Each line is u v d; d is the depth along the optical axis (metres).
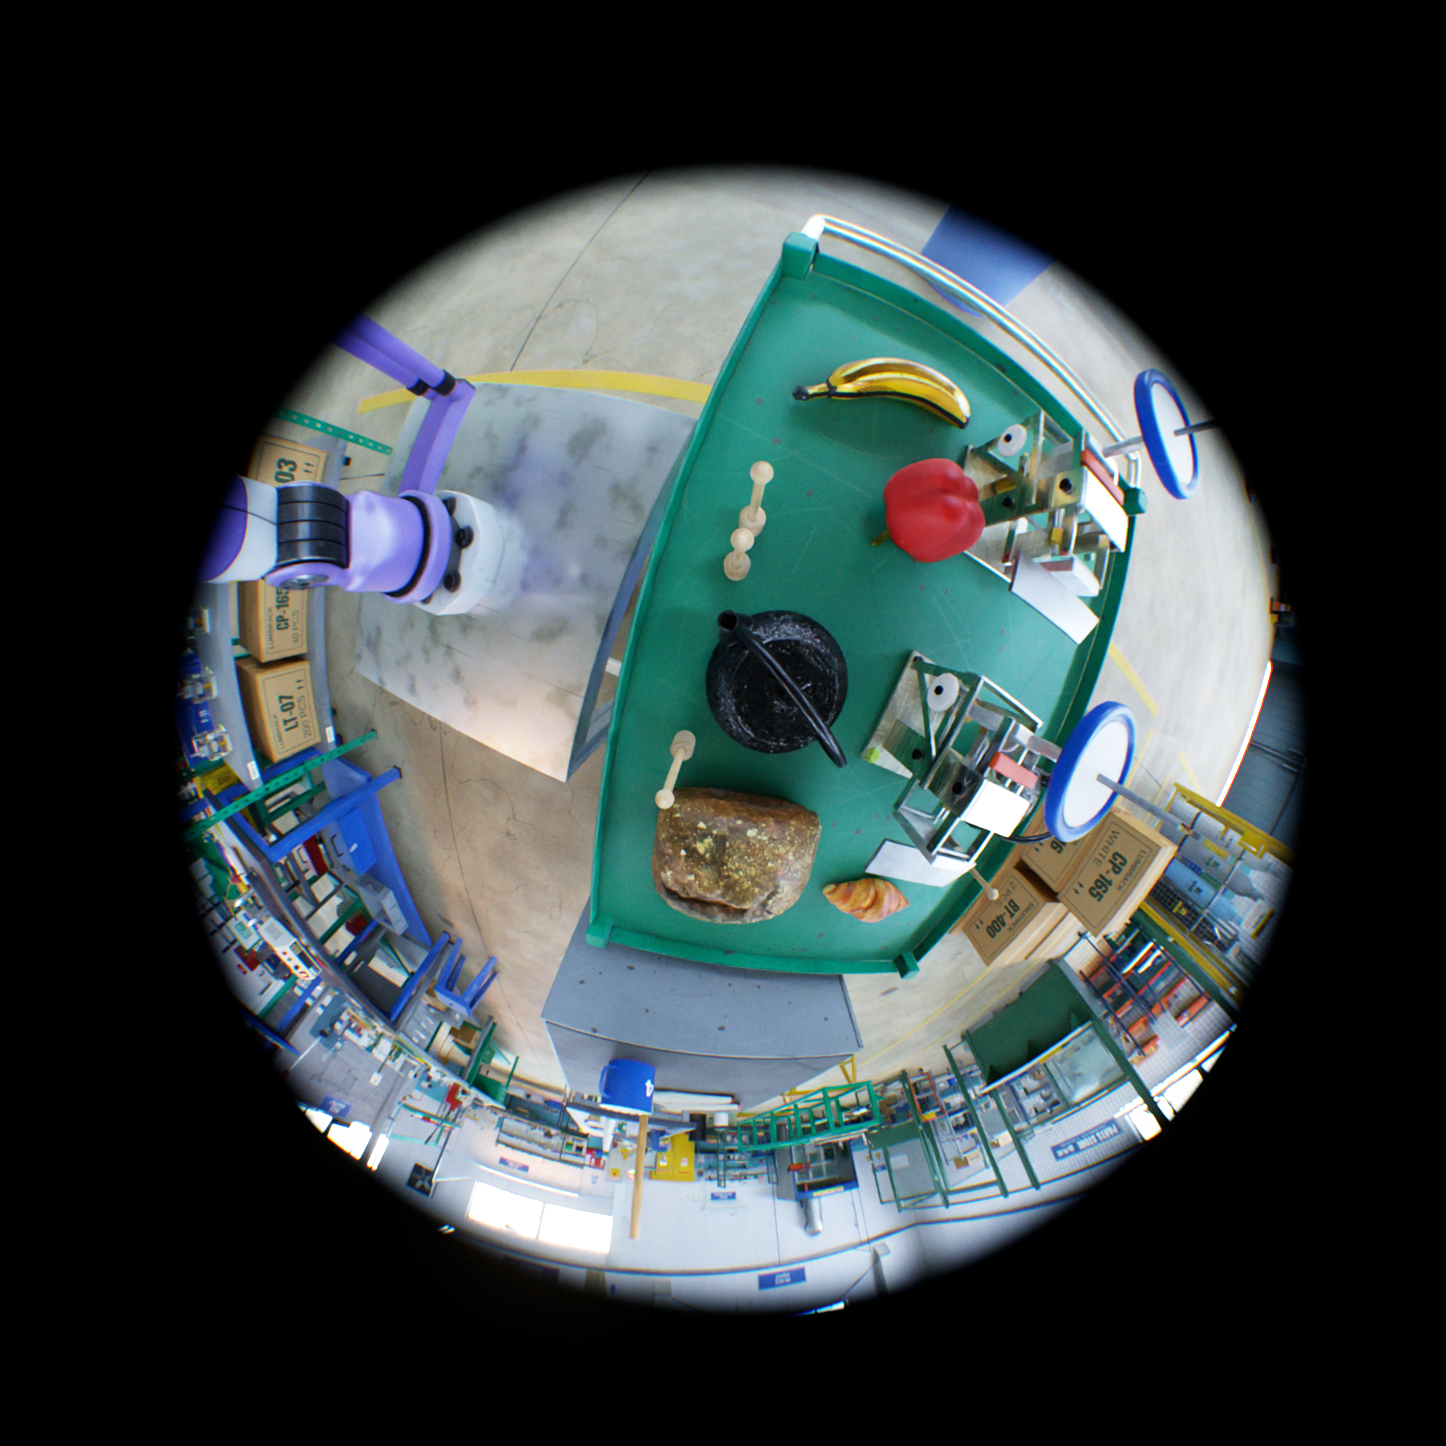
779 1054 0.367
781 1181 3.787
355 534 0.123
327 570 0.106
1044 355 0.121
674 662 0.273
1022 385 0.155
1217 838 1.034
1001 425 0.186
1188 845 1.224
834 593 0.257
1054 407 0.154
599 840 0.317
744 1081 0.421
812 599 0.258
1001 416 0.181
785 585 0.254
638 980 0.430
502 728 0.361
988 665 0.283
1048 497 0.132
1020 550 0.148
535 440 0.238
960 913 0.395
